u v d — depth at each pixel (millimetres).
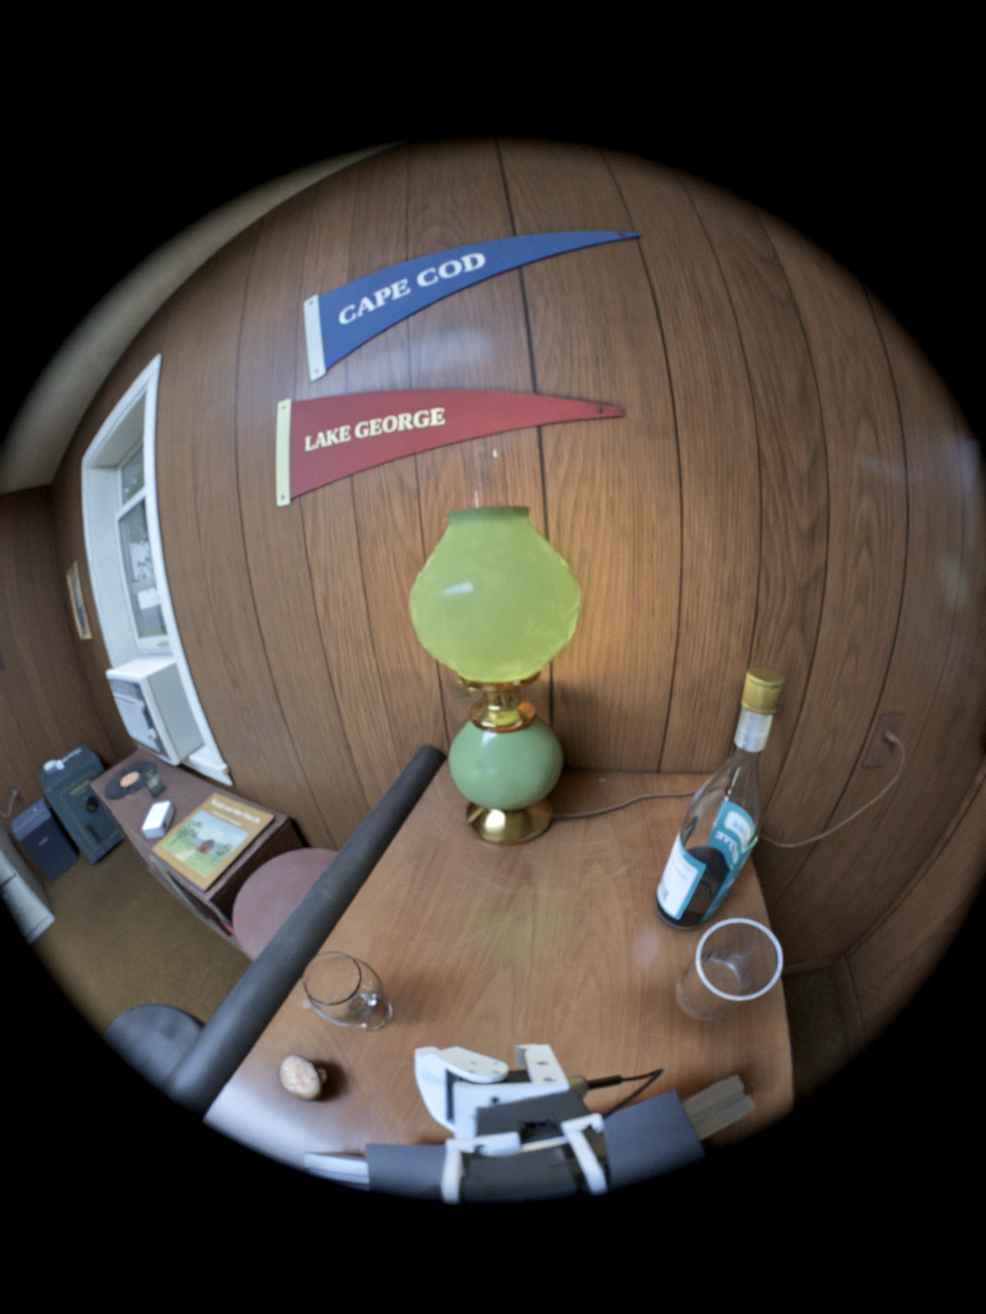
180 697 965
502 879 398
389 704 653
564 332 349
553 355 368
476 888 387
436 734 648
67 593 1167
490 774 401
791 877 561
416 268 333
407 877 405
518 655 332
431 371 414
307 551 581
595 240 258
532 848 443
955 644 289
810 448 310
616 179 173
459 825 494
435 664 594
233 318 415
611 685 526
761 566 399
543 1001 244
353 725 701
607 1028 206
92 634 1120
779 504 359
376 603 582
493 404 414
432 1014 235
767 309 236
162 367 495
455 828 489
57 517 990
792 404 294
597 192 201
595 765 584
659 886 325
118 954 691
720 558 415
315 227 295
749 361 290
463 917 348
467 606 310
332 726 721
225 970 857
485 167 197
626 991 240
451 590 315
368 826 467
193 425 542
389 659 615
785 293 207
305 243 318
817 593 382
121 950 719
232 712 832
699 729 511
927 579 290
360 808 804
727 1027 170
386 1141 102
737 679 466
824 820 493
